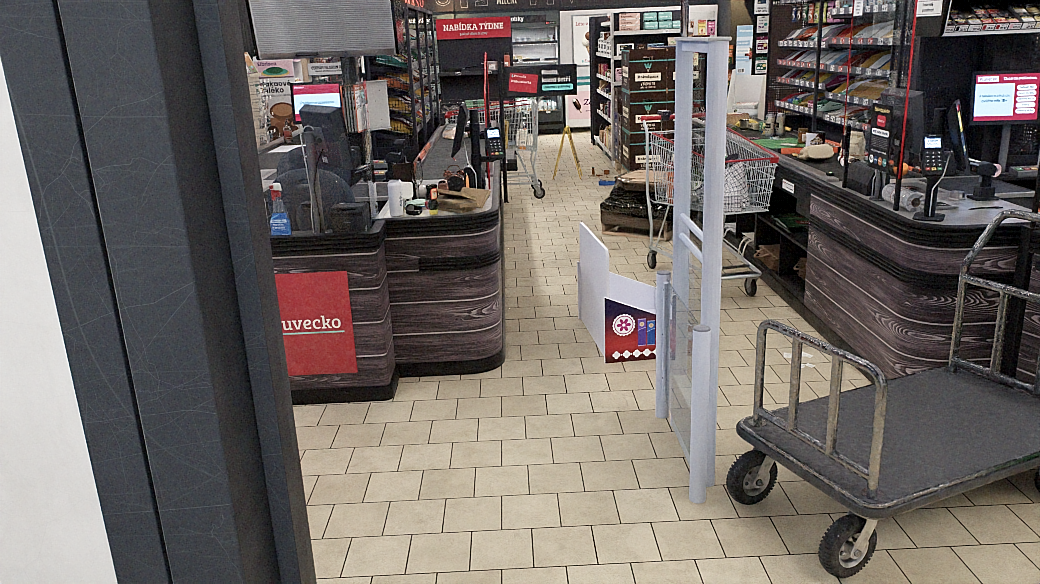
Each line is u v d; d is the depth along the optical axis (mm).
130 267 397
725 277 4995
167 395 417
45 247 393
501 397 3883
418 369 4144
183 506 436
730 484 2868
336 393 3881
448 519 2918
